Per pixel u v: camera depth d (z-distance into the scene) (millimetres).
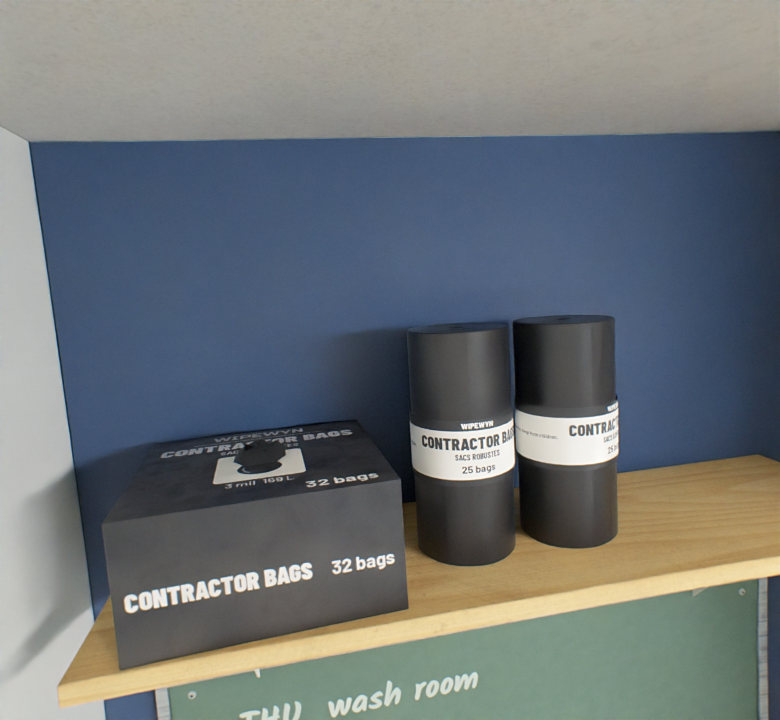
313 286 649
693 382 763
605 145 699
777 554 527
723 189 738
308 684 689
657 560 527
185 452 572
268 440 597
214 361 637
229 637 438
